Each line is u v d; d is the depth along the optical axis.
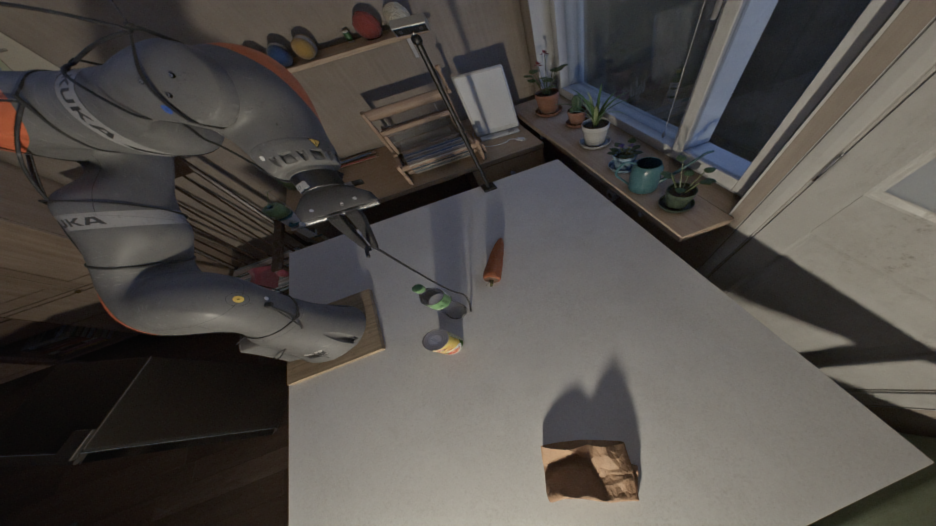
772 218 0.848
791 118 0.700
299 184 0.390
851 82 0.529
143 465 1.493
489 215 1.124
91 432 0.935
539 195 1.147
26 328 1.568
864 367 0.866
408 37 1.159
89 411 0.993
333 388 0.801
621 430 0.635
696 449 0.595
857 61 0.506
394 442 0.694
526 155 1.459
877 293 0.718
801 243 0.823
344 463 0.685
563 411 0.676
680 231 0.945
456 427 0.692
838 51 0.565
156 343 1.978
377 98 1.452
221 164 1.458
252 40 1.124
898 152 0.540
